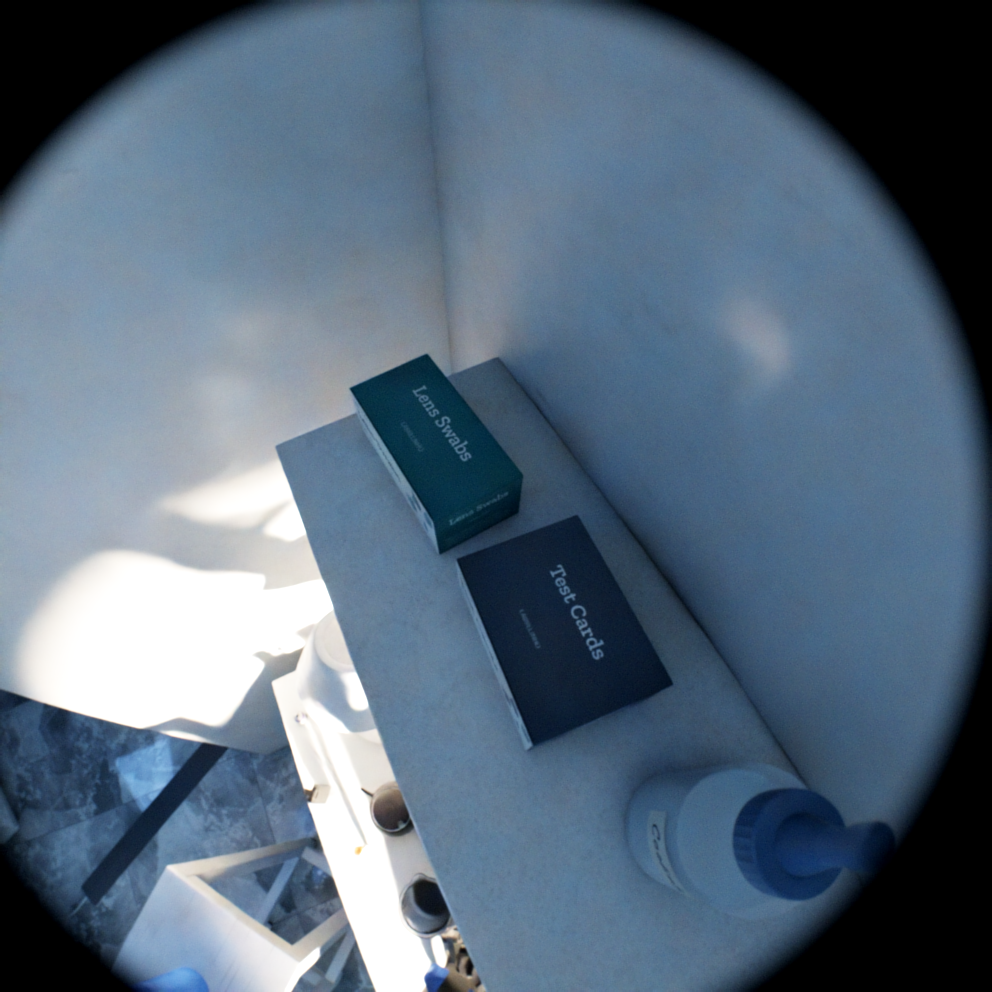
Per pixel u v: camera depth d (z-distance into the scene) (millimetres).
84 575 599
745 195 161
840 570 191
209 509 612
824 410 170
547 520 360
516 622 278
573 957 231
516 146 277
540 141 255
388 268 459
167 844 1649
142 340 406
